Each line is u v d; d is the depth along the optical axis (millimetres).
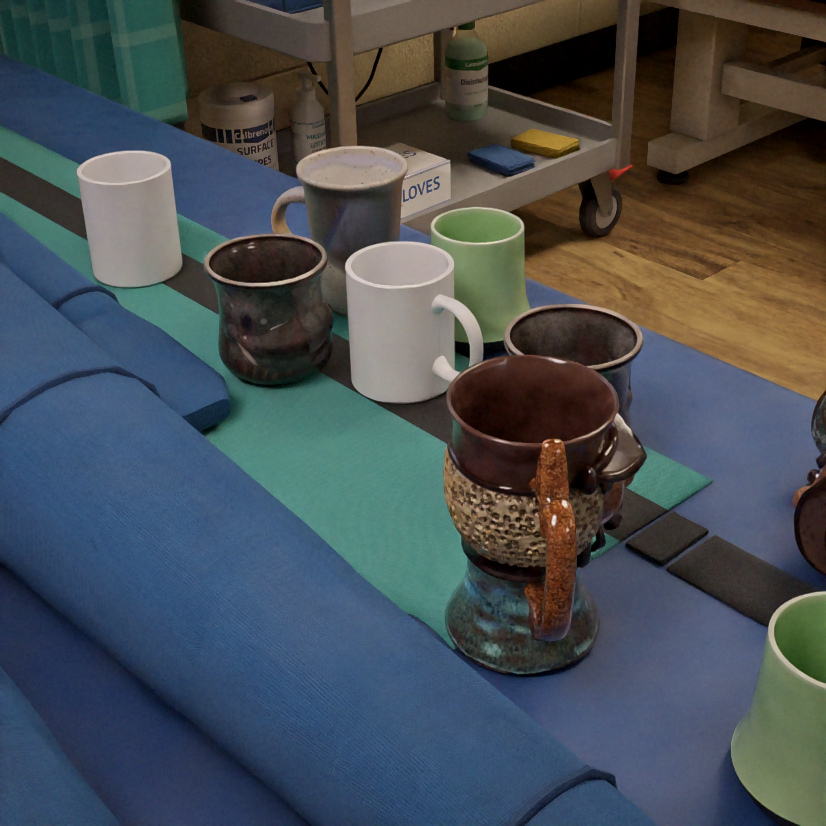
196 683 679
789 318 2202
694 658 786
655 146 2672
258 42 1922
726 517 903
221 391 1003
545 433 786
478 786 585
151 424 787
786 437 985
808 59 2704
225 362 1057
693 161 2684
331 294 1148
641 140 2912
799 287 2296
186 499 731
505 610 767
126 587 708
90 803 587
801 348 2116
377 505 921
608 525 769
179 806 700
